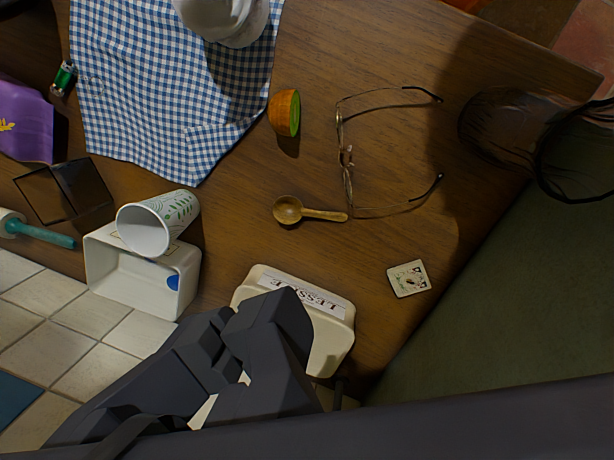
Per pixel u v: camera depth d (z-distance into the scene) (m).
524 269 0.345
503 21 1.008
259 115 0.423
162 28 0.394
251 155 0.451
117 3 0.392
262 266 0.531
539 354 0.281
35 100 0.441
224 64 0.401
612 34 0.966
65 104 0.469
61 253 0.616
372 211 0.456
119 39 0.410
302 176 0.452
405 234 0.462
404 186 0.431
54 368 0.492
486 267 0.417
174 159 0.475
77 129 0.484
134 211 0.439
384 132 0.404
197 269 0.547
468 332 0.397
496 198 0.415
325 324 0.480
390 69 0.370
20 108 0.435
